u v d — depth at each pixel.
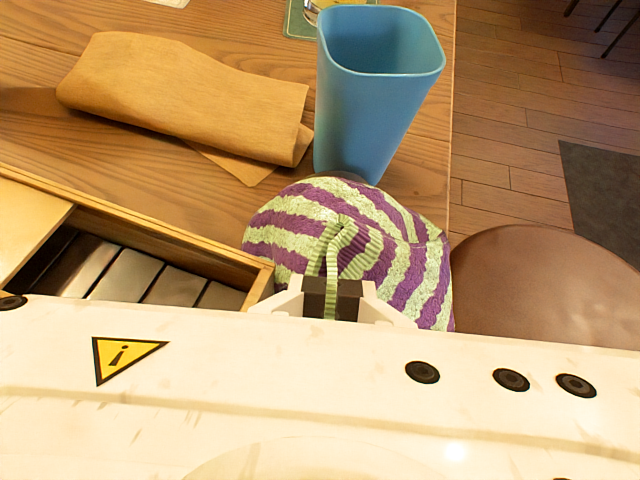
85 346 0.106
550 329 0.533
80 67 0.313
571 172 1.823
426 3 0.459
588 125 2.022
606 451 0.090
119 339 0.109
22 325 0.113
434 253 0.208
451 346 0.116
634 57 2.377
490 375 0.106
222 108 0.304
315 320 0.124
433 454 0.086
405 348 0.114
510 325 0.532
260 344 0.111
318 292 0.159
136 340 0.109
